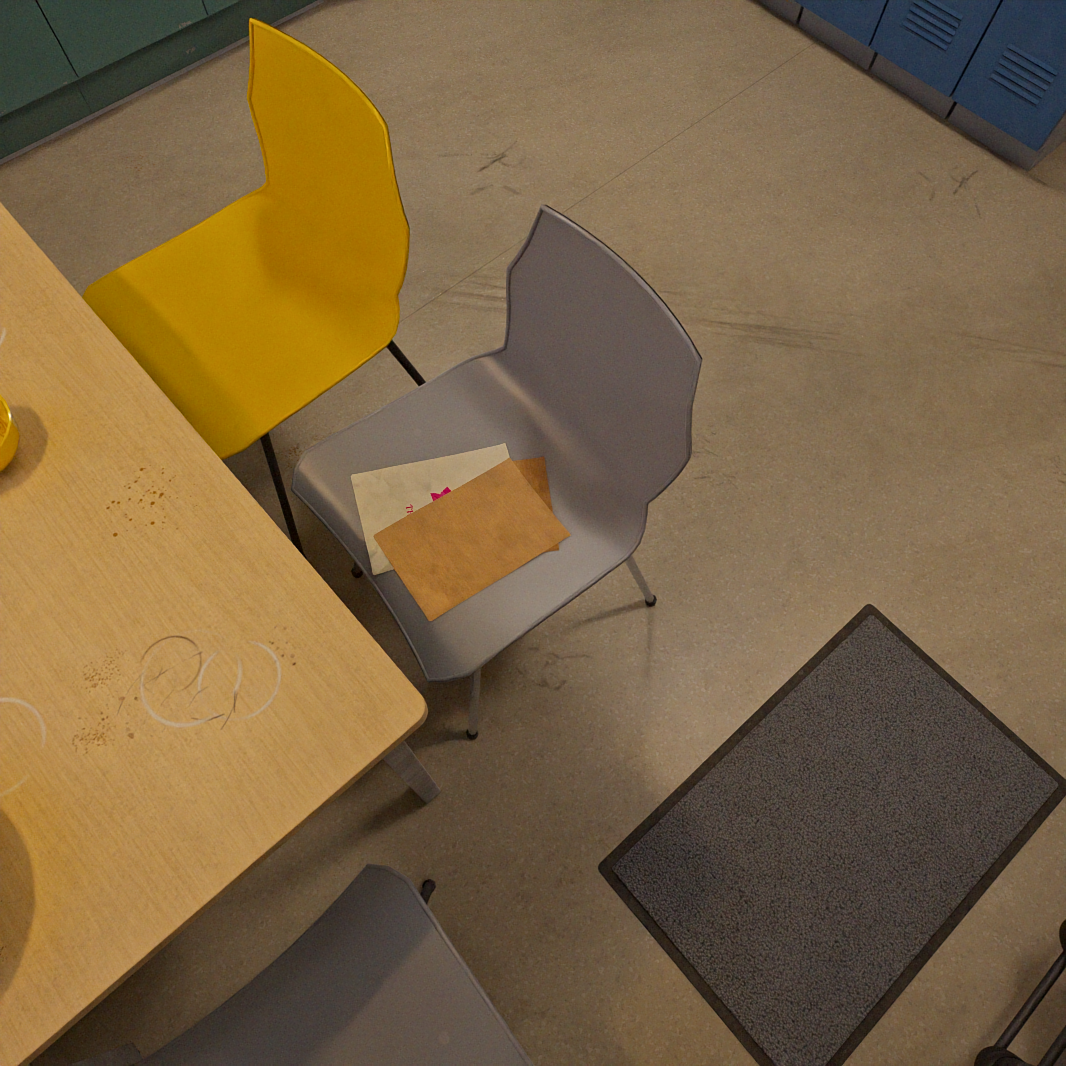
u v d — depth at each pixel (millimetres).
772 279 2097
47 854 815
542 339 1304
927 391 1957
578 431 1334
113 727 868
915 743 1596
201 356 1422
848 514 1815
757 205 2205
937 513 1819
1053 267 2125
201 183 2211
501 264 2107
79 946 781
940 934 1460
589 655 1670
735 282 2091
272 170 1495
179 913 794
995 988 1429
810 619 1709
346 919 1046
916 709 1625
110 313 1442
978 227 2181
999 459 1879
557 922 1462
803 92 2396
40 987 767
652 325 1077
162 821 829
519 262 1219
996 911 1480
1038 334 2033
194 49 2370
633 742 1597
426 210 2182
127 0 2104
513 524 1292
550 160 2267
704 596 1728
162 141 2275
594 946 1446
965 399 1948
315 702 881
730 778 1563
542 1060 1374
